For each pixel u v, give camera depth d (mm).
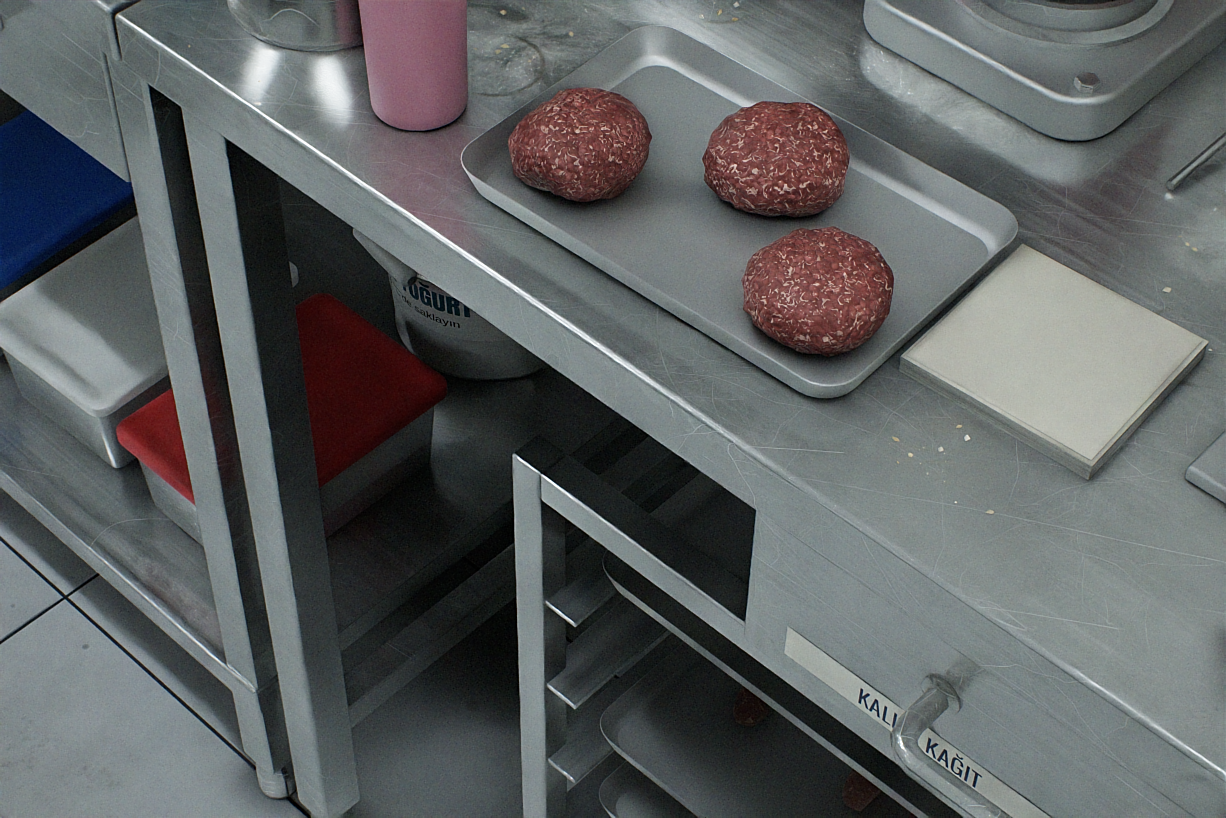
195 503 1666
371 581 1887
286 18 1223
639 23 1259
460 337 2011
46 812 1931
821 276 1055
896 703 1114
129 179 1439
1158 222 1148
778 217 1144
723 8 1270
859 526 1002
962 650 995
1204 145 1192
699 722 1565
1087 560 989
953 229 1139
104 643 2059
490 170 1165
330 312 1970
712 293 1103
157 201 1414
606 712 1549
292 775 1928
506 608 2096
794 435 1039
